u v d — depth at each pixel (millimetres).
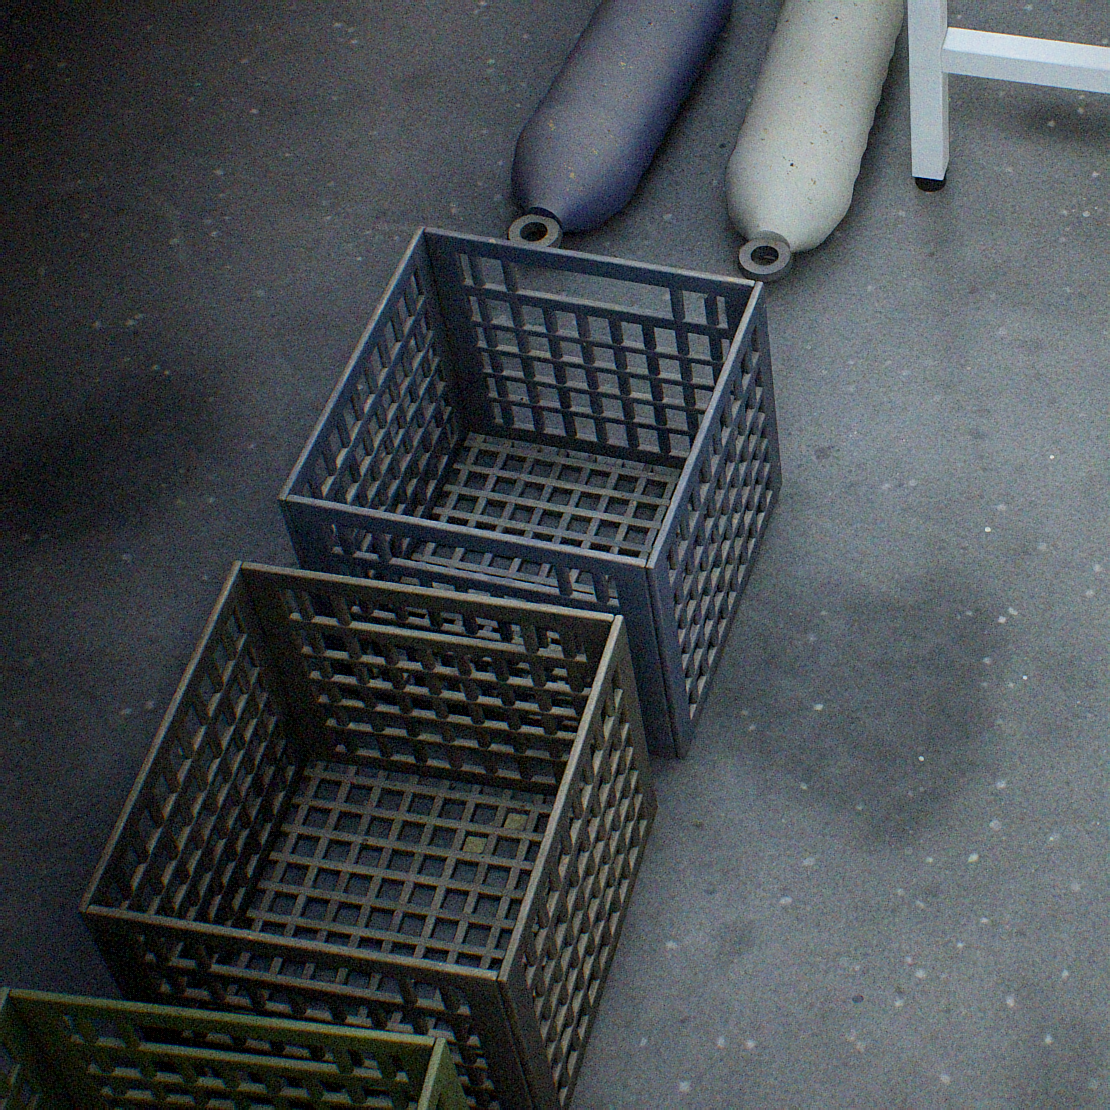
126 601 2524
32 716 2436
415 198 2889
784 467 2619
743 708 2425
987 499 2586
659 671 2268
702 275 2372
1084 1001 2217
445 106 2989
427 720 2290
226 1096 2176
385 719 2426
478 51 3052
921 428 2649
